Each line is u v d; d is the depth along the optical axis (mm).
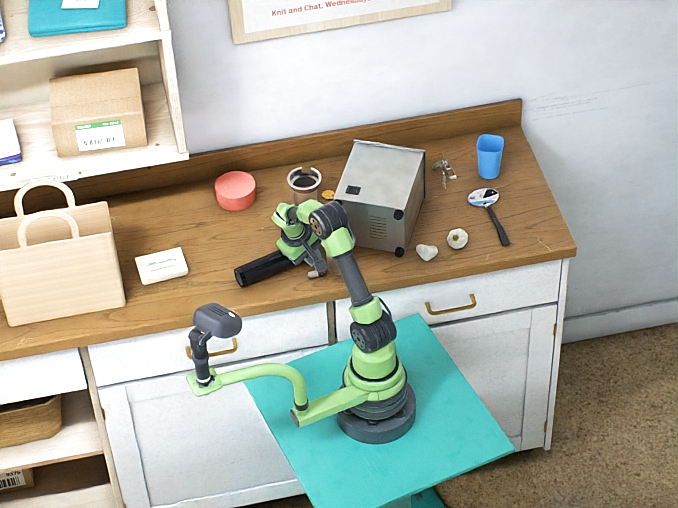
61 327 3491
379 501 3270
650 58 3873
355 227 3591
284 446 3383
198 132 3733
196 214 3735
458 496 4208
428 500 4187
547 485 4222
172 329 3514
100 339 3487
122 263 3628
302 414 3251
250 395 3501
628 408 4399
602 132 4019
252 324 3583
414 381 3499
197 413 3775
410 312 3670
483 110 3856
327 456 3359
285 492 4067
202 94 3654
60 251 3368
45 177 3376
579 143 4030
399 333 3603
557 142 4010
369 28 3621
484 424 3404
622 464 4262
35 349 3466
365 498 3277
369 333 3198
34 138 3469
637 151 4096
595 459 4277
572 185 4134
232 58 3598
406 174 3580
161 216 3735
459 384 3487
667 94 3973
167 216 3734
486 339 3809
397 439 3384
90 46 3159
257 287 3555
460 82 3797
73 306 3495
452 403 3449
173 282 3577
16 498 4118
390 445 3373
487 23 3685
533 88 3861
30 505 4100
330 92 3732
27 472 4092
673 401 4410
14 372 3527
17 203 3380
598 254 4352
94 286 3464
